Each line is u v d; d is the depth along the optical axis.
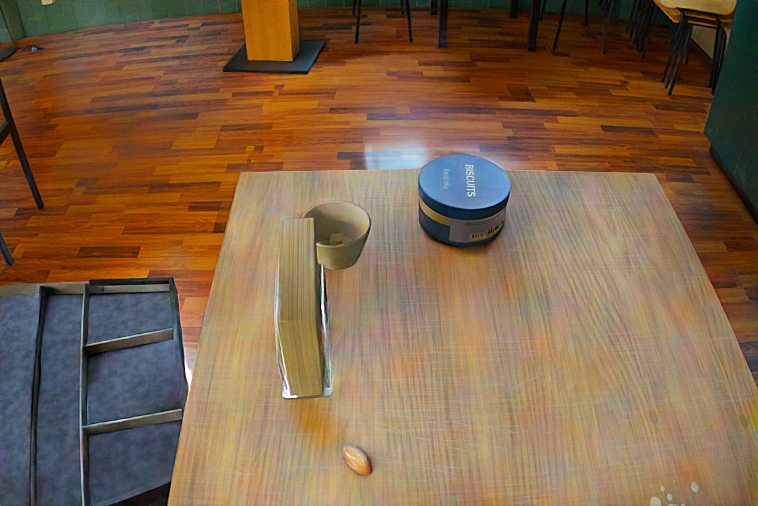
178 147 2.711
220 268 0.812
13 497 0.745
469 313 0.749
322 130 2.776
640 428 0.616
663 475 0.570
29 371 0.917
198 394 0.665
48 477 0.776
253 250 0.837
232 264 0.818
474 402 0.654
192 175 2.547
